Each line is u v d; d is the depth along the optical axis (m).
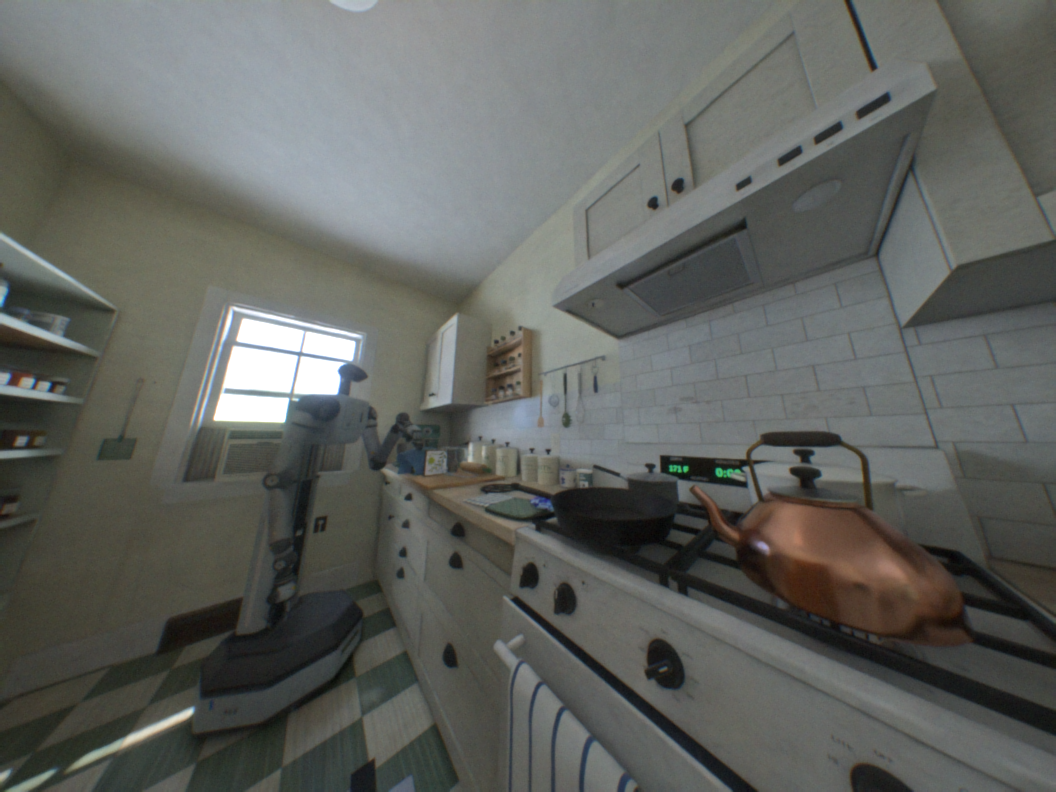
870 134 0.378
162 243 1.536
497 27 0.938
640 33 0.953
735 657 0.297
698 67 1.042
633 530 0.457
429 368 2.368
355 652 1.299
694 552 0.445
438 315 2.705
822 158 0.411
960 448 0.517
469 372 1.967
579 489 0.732
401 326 2.425
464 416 2.361
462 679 0.794
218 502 1.535
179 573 1.407
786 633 0.313
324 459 1.927
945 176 0.392
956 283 0.416
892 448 0.555
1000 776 0.181
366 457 2.079
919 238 0.446
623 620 0.397
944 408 0.536
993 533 0.481
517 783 0.387
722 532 0.389
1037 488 0.457
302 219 1.762
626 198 0.870
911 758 0.207
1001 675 0.257
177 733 0.945
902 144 0.402
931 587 0.251
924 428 0.550
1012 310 0.495
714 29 0.945
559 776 0.333
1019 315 0.489
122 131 1.253
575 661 0.415
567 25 0.934
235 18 0.916
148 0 0.878
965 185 0.378
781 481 0.486
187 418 1.492
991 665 0.268
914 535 0.504
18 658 1.101
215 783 0.808
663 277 0.743
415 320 2.527
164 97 1.129
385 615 1.568
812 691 0.251
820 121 0.422
